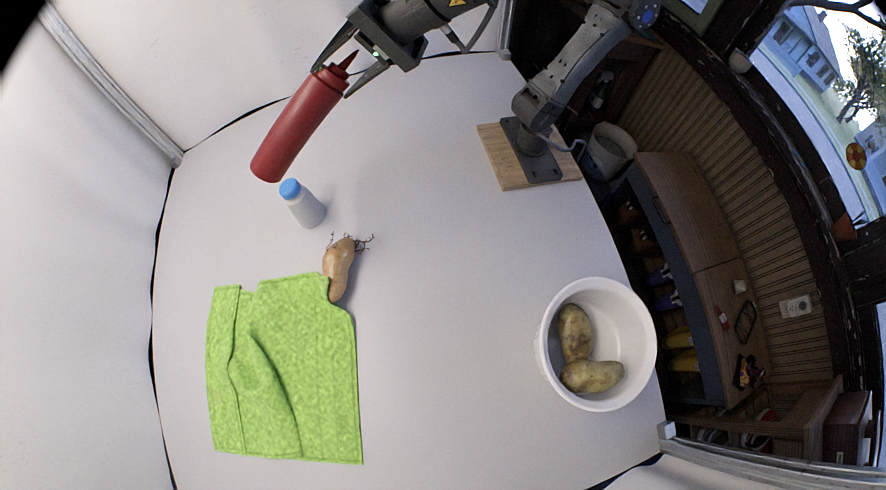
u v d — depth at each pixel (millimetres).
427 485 429
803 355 574
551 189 543
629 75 964
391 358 471
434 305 490
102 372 292
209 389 438
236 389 444
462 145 562
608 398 390
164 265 500
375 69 262
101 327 307
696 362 931
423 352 474
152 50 231
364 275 499
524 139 498
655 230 960
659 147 1099
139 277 449
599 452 442
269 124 585
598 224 530
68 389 185
